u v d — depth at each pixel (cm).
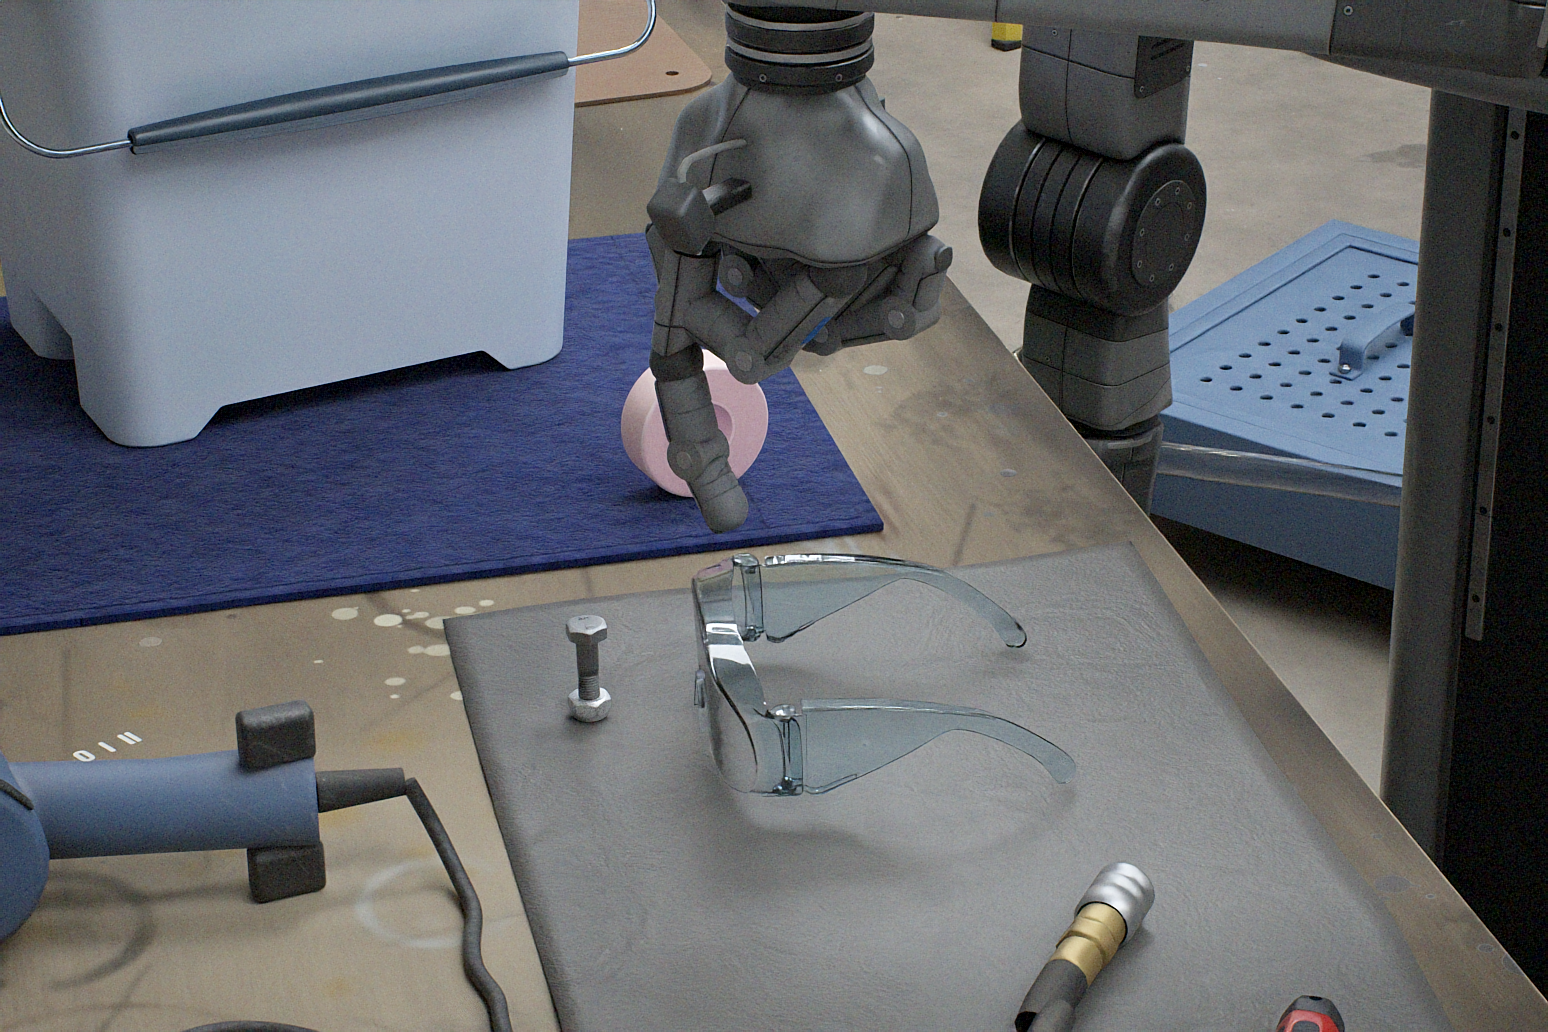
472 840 155.3
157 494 183.6
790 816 156.5
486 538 178.9
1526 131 213.4
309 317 188.6
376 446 188.2
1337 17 139.8
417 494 183.3
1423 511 227.7
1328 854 153.3
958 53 507.5
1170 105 214.2
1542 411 219.5
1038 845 154.2
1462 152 216.6
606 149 226.4
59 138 181.6
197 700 166.0
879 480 185.3
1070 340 221.3
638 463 181.4
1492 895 234.9
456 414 191.5
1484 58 140.6
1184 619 172.0
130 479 185.1
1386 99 489.9
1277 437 355.4
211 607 173.5
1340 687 349.5
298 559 177.2
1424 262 222.0
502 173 190.0
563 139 191.1
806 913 149.8
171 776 148.6
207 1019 143.7
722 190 147.6
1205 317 381.1
